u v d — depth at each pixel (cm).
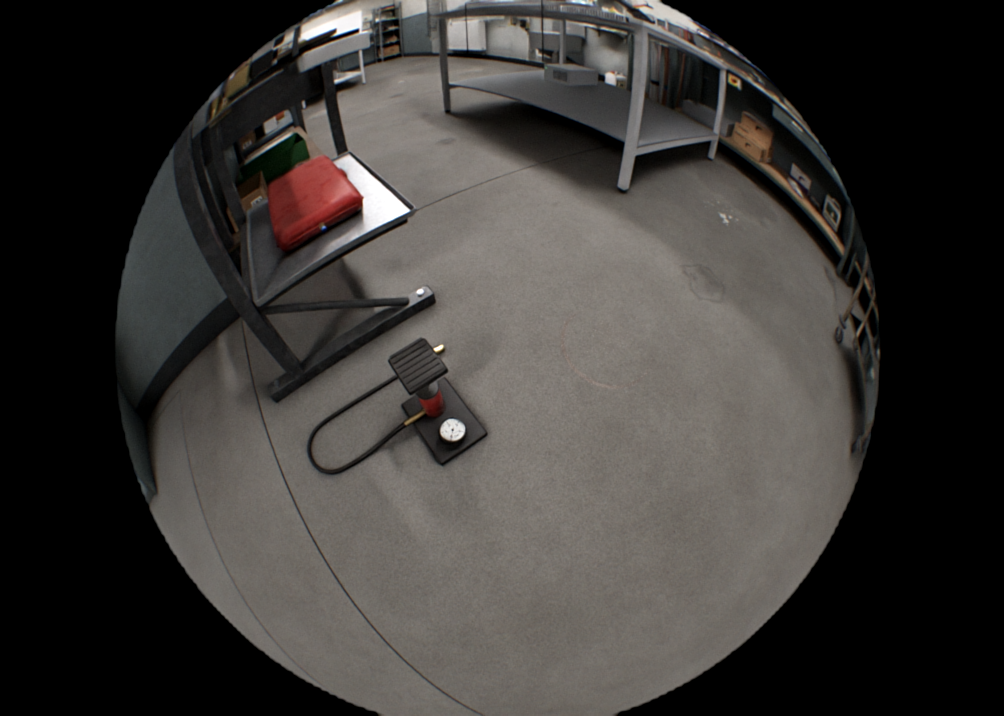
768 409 74.1
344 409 77.8
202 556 47.8
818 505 51.9
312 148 135.6
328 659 40.2
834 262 118.5
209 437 72.0
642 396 79.0
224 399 79.2
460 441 70.2
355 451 73.1
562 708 33.3
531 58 282.5
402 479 70.0
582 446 73.3
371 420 77.3
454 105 191.8
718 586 49.9
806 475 60.1
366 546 61.3
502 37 280.1
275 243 68.7
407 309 89.6
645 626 48.1
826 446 62.9
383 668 42.3
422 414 74.9
